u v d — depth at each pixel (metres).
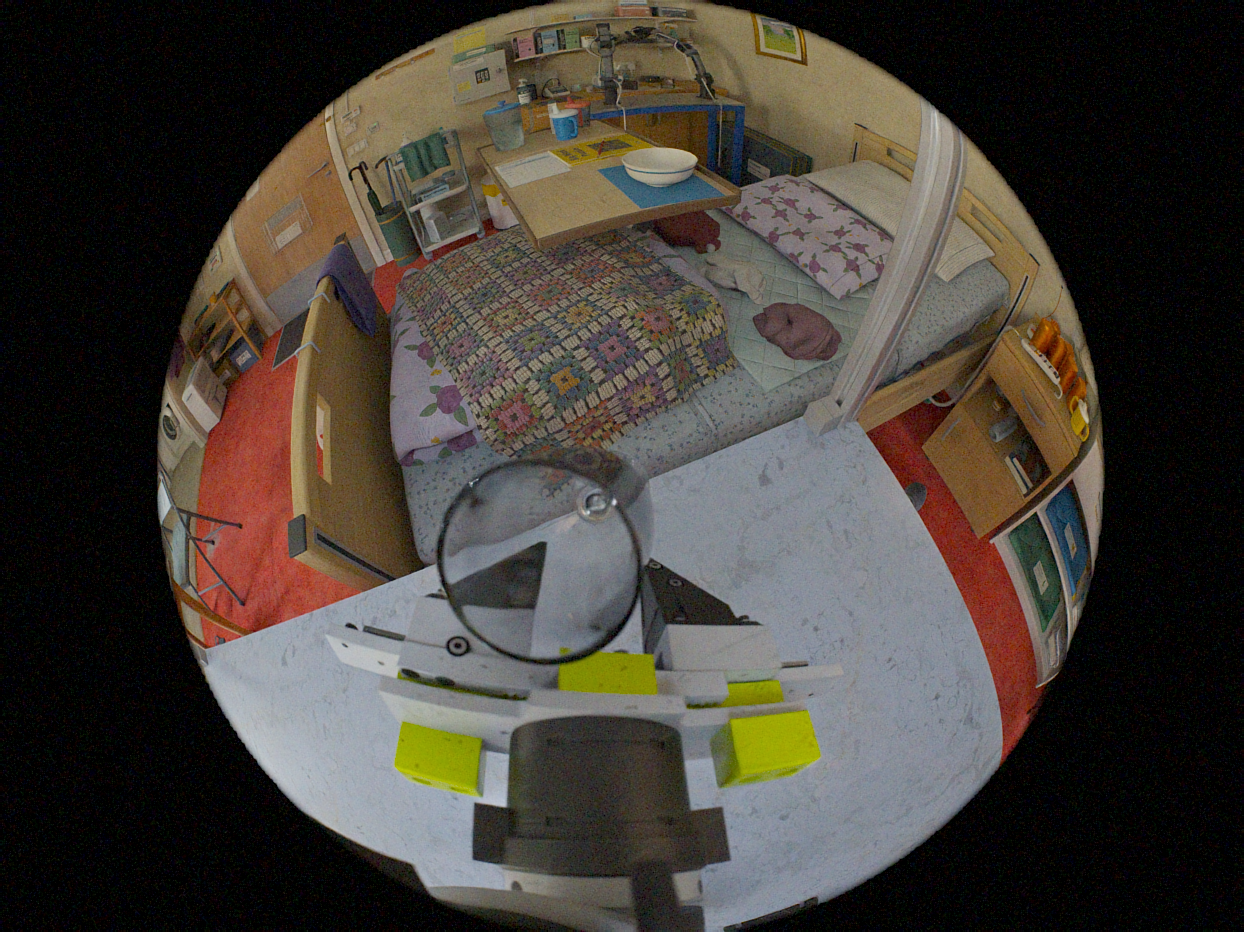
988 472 1.092
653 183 0.689
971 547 1.254
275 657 0.419
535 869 0.064
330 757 0.353
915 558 0.457
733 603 0.454
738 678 0.139
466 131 1.871
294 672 0.411
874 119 1.103
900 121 0.967
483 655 0.120
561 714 0.104
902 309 0.354
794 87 1.366
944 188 0.215
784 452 0.542
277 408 1.818
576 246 0.950
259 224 1.450
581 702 0.105
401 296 0.993
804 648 0.422
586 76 1.809
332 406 0.675
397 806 0.331
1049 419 0.743
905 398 1.073
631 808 0.082
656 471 0.862
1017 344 0.816
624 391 0.793
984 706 0.337
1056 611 0.952
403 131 1.638
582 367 0.768
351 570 0.545
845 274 0.964
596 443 0.828
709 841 0.087
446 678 0.111
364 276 0.977
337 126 1.260
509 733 0.113
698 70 1.420
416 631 0.121
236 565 1.359
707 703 0.130
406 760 0.100
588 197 0.712
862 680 0.395
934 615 0.418
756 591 0.459
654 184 0.699
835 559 0.468
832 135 1.422
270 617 1.246
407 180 1.973
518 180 0.792
